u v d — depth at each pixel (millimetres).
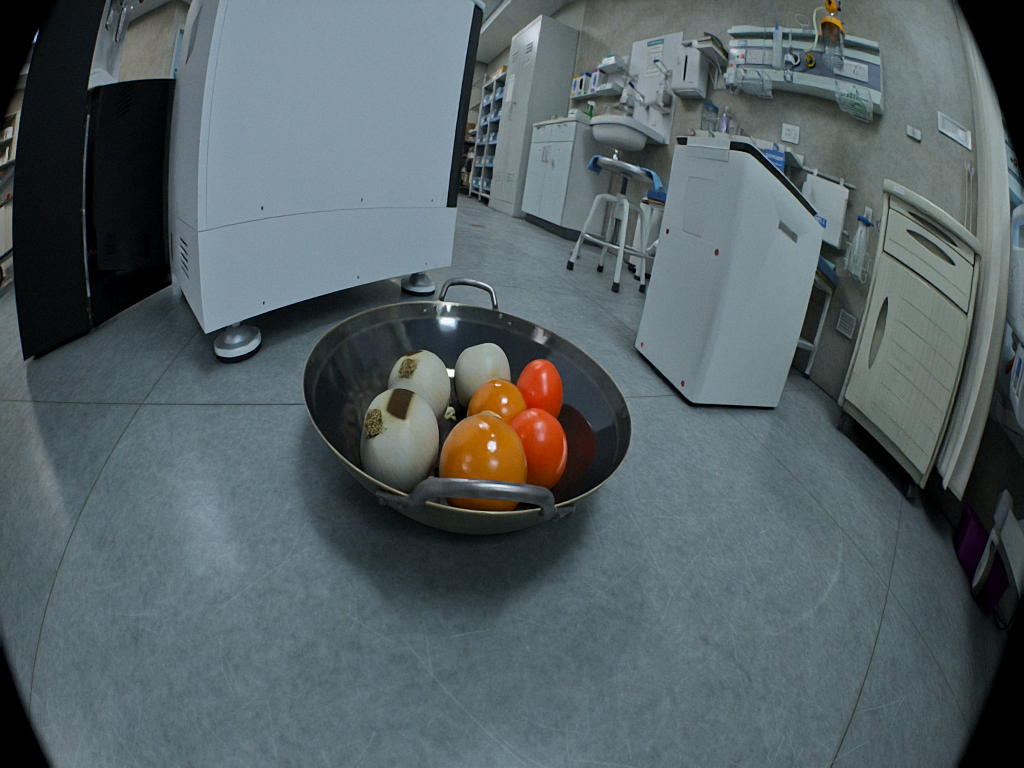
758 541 384
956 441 337
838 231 994
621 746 192
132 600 146
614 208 1543
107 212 362
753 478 509
